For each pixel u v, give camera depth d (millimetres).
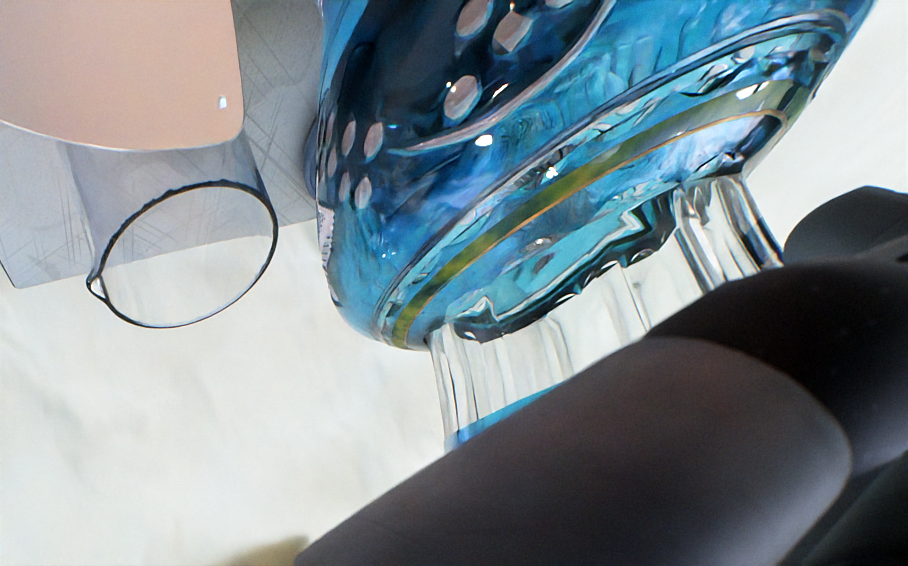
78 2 140
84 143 152
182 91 147
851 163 283
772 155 322
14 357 456
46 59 144
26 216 302
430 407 508
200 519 480
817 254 81
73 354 464
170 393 481
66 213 310
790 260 85
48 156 267
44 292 463
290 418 491
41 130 148
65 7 140
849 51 282
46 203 297
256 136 298
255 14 230
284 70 262
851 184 283
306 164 319
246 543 479
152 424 478
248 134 295
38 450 457
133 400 475
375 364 504
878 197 75
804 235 82
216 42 139
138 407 476
